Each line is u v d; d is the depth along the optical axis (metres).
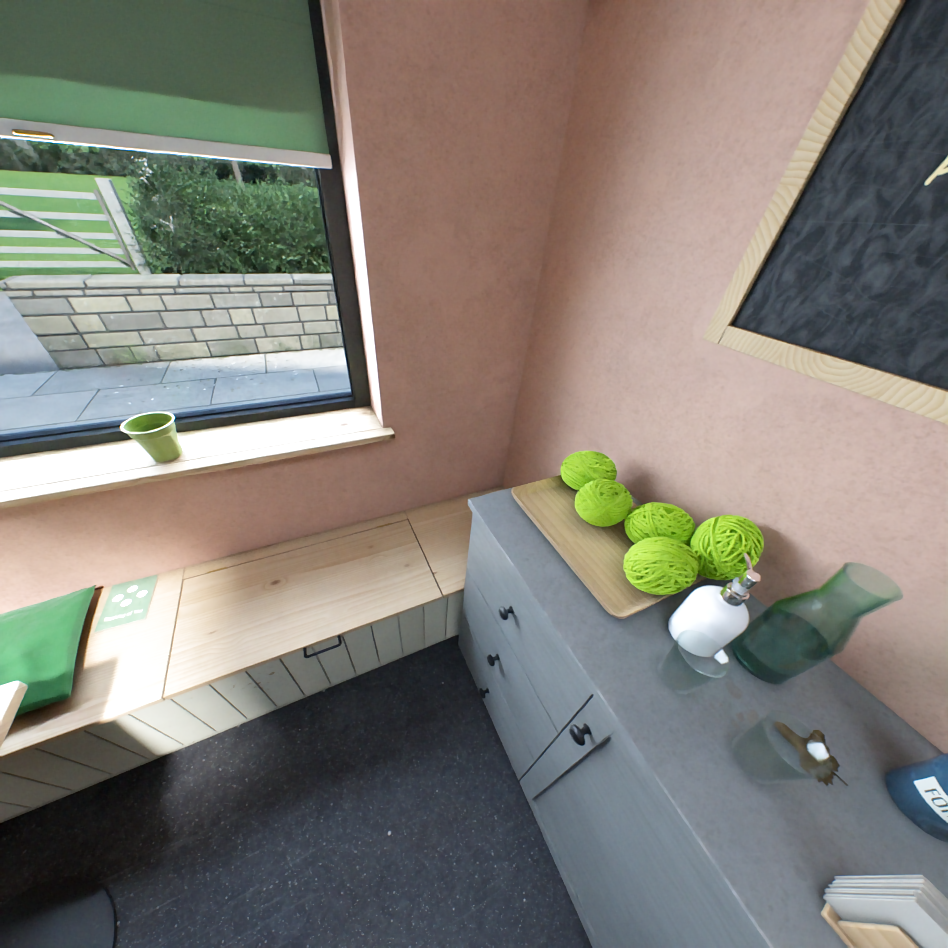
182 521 1.105
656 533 0.721
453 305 1.038
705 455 0.750
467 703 1.332
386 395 1.129
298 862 0.994
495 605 0.931
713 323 0.655
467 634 1.263
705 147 0.623
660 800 0.501
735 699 0.564
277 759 1.168
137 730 0.977
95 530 1.011
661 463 0.853
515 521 0.848
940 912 0.318
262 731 1.225
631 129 0.733
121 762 1.041
